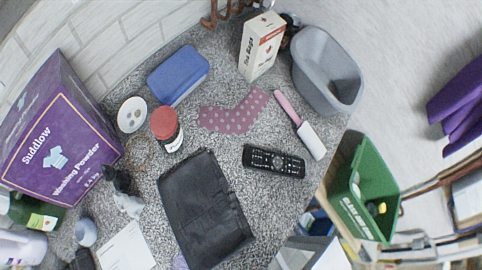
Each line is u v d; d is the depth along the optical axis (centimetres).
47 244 33.1
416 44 26.2
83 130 29.2
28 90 19.3
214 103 52.2
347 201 57.2
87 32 28.8
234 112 50.7
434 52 20.8
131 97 49.1
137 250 37.5
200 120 49.5
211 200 42.0
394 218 47.0
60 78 20.1
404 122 41.4
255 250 39.2
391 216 49.4
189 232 39.2
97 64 36.0
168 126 37.8
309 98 52.4
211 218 40.6
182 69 50.2
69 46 26.8
